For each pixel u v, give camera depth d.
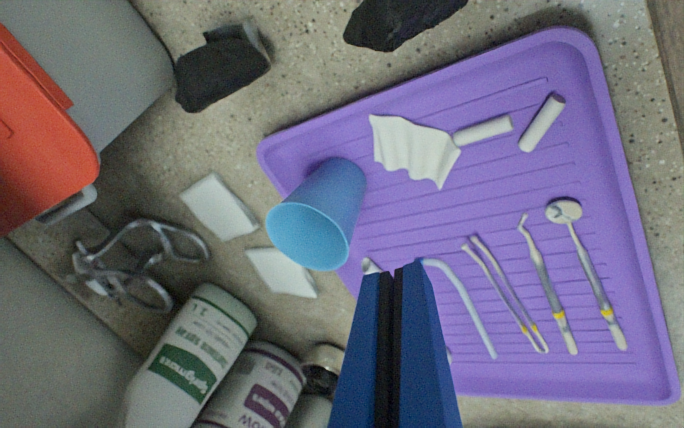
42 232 0.531
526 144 0.288
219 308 0.565
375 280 0.085
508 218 0.344
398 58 0.296
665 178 0.282
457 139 0.304
